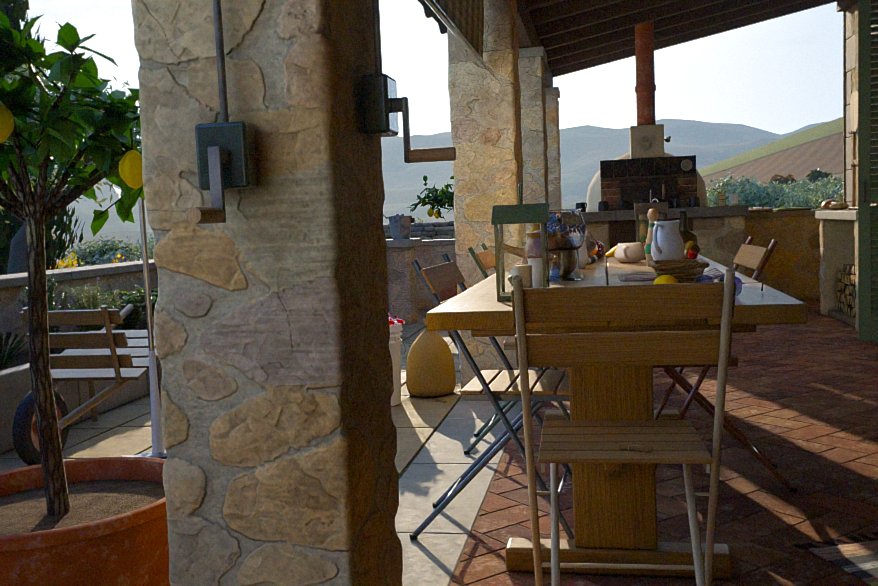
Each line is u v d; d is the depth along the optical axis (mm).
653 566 2161
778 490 3118
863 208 6096
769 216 9061
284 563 1588
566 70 9649
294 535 1581
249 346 1564
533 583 2418
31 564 1613
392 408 4731
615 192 8370
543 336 1842
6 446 4156
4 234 19790
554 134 9295
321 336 1538
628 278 2844
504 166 4743
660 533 2751
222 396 1584
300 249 1529
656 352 1830
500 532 2814
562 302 1790
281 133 1522
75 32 1479
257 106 1527
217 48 1489
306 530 1576
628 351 1837
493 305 2249
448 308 2223
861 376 5066
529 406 1931
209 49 1526
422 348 4962
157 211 1570
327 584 1583
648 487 2418
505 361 3025
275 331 1551
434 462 3648
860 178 6087
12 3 20610
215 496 1608
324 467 1555
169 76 1549
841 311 7727
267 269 1542
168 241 1575
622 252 3788
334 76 1517
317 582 1583
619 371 2405
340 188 1548
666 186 8268
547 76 8768
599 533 2452
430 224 24973
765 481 3225
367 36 1751
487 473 3462
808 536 2683
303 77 1504
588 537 2459
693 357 1827
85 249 47583
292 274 1536
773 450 3632
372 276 1764
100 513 1837
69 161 1808
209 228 1564
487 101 4725
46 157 1722
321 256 1523
